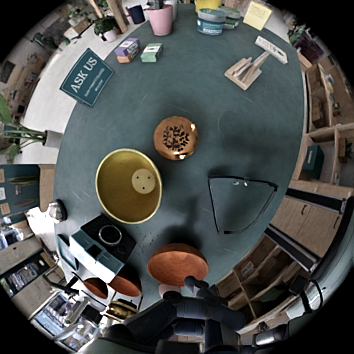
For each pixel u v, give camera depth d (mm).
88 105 182
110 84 171
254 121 148
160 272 158
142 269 205
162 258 175
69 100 1164
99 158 188
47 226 1591
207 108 157
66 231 232
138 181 178
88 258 107
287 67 106
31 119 1420
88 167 194
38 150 1387
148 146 175
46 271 1353
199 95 156
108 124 180
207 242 179
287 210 722
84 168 195
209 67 146
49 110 1258
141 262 202
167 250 134
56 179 215
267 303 389
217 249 178
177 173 173
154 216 185
